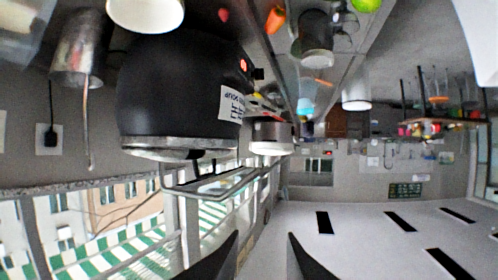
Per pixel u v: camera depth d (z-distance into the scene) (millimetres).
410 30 1249
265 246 2714
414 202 4100
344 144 4835
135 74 320
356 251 2324
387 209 3939
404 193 4231
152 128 330
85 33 237
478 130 3124
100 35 266
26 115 282
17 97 250
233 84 402
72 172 429
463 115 2036
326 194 4934
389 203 4352
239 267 1935
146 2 244
